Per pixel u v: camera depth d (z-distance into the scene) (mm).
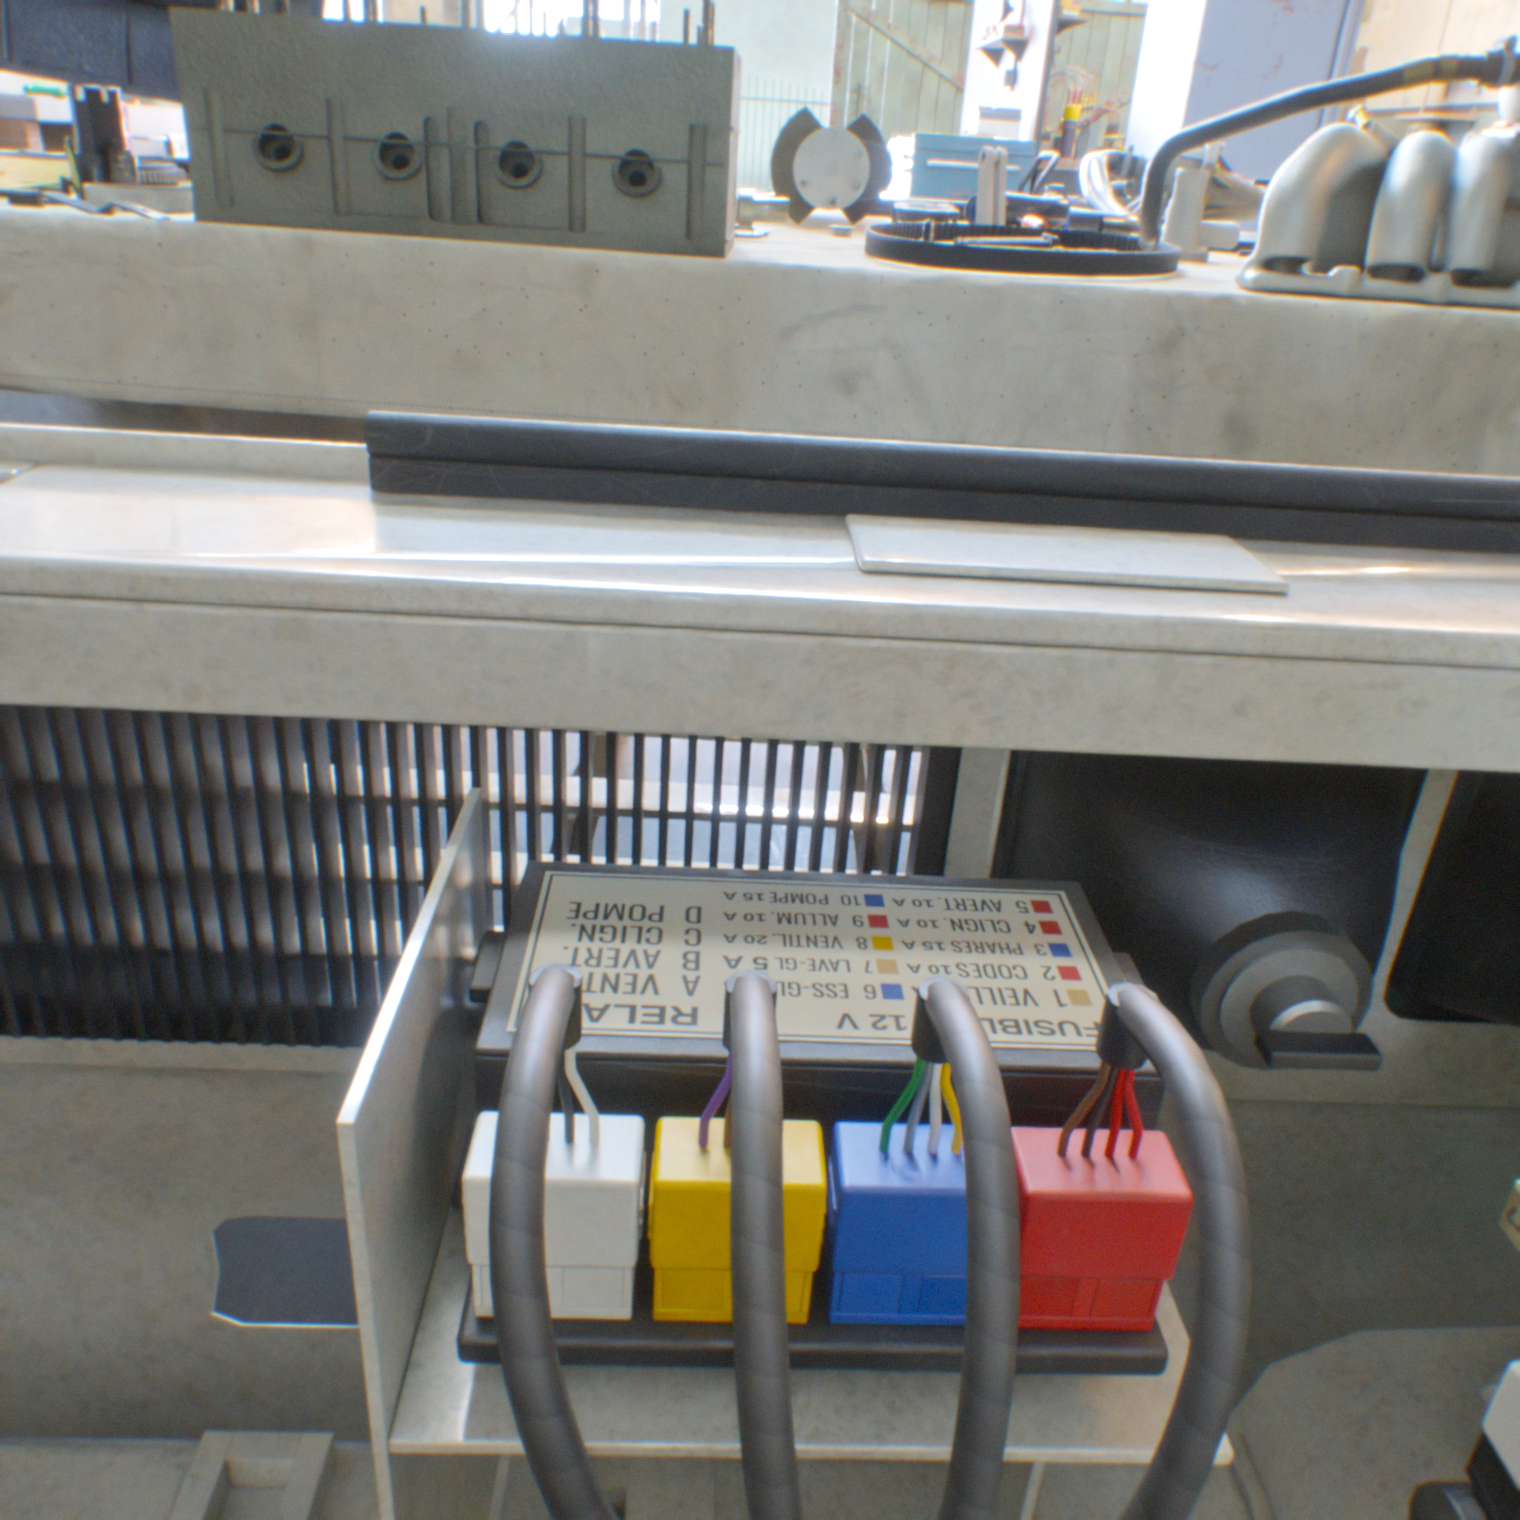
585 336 910
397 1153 252
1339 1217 581
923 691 329
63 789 416
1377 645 327
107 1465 436
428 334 912
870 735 334
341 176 925
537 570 324
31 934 446
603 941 301
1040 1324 266
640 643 320
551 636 319
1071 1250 255
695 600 316
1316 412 920
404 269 896
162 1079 526
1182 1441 191
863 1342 261
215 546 325
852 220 1528
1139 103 4337
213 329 912
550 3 5950
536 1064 201
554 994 222
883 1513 438
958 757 450
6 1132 536
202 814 436
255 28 886
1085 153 6057
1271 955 380
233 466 394
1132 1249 255
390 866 449
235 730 415
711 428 934
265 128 915
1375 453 930
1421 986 491
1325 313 897
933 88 7572
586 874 328
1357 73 6339
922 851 436
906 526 372
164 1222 555
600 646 320
